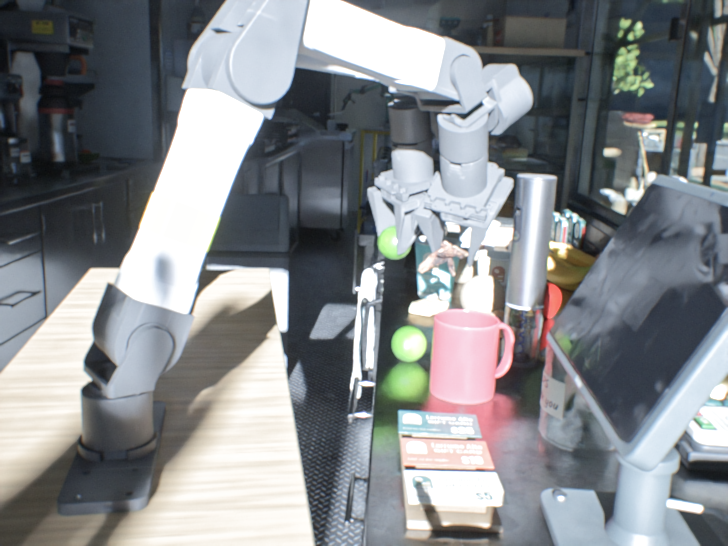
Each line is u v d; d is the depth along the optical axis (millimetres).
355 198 8062
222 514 597
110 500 592
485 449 730
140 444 666
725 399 898
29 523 575
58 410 776
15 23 3011
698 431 763
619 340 562
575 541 608
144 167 3654
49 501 606
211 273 1393
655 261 578
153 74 3981
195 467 669
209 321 1099
